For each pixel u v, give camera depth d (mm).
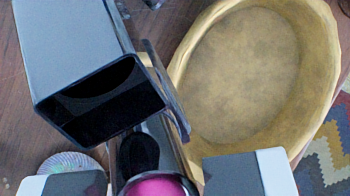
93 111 98
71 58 78
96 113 98
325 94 364
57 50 80
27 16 85
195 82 385
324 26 344
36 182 79
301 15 357
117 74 100
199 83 386
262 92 399
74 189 76
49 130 387
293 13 361
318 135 1394
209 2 368
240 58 383
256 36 378
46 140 390
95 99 97
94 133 96
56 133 389
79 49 79
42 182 79
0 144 384
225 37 374
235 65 385
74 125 95
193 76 383
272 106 406
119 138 96
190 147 382
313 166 1433
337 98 1354
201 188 435
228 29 372
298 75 396
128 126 95
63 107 93
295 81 399
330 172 1453
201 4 367
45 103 83
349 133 1410
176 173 84
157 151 88
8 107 372
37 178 80
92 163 388
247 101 400
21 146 388
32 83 79
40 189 77
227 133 409
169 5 363
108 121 96
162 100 94
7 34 348
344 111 1375
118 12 81
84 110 98
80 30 80
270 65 390
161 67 123
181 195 84
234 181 74
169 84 121
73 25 81
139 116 95
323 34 353
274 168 75
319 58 369
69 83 76
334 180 1468
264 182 73
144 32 368
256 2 356
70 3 84
